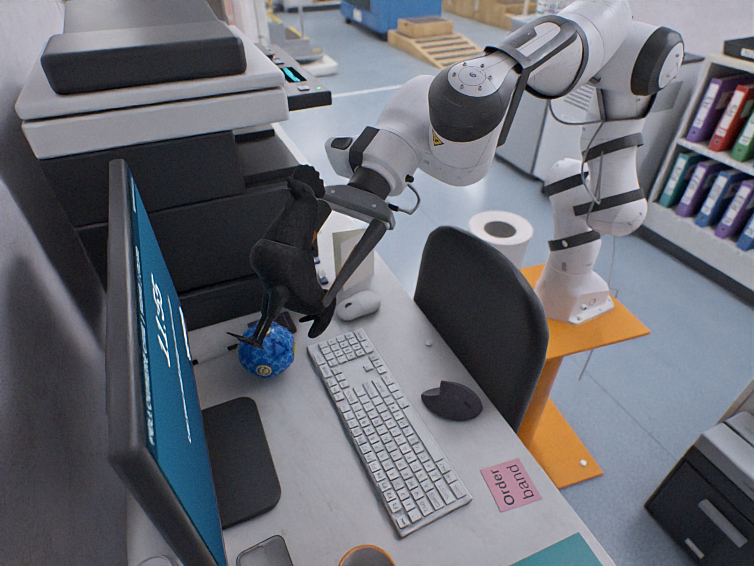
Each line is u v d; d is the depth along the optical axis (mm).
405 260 2550
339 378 940
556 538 717
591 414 1777
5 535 502
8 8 1091
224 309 1072
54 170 772
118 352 398
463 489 767
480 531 726
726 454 1182
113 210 584
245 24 4544
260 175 967
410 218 2888
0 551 486
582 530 726
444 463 796
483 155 619
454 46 5907
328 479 793
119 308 442
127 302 450
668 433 1711
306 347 1029
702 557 1333
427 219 2877
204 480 562
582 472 1584
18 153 879
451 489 763
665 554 1395
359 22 6992
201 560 454
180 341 722
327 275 1228
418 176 3328
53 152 756
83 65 713
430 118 596
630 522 1468
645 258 2547
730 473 1182
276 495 756
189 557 440
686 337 2085
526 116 3077
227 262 1013
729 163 2124
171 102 794
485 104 544
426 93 659
